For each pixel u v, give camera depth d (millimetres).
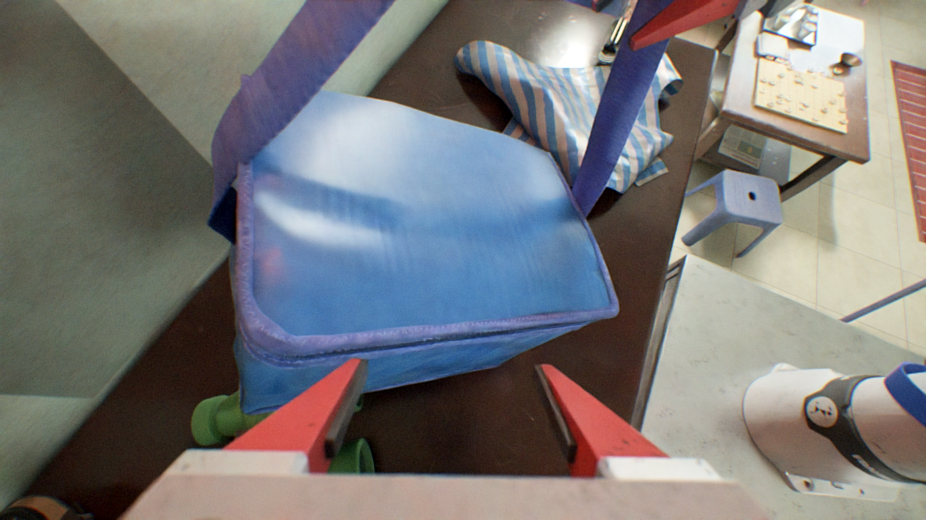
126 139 278
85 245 282
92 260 292
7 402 278
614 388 375
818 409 436
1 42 201
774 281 1625
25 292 259
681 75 596
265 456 57
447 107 536
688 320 588
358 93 530
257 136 130
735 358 566
